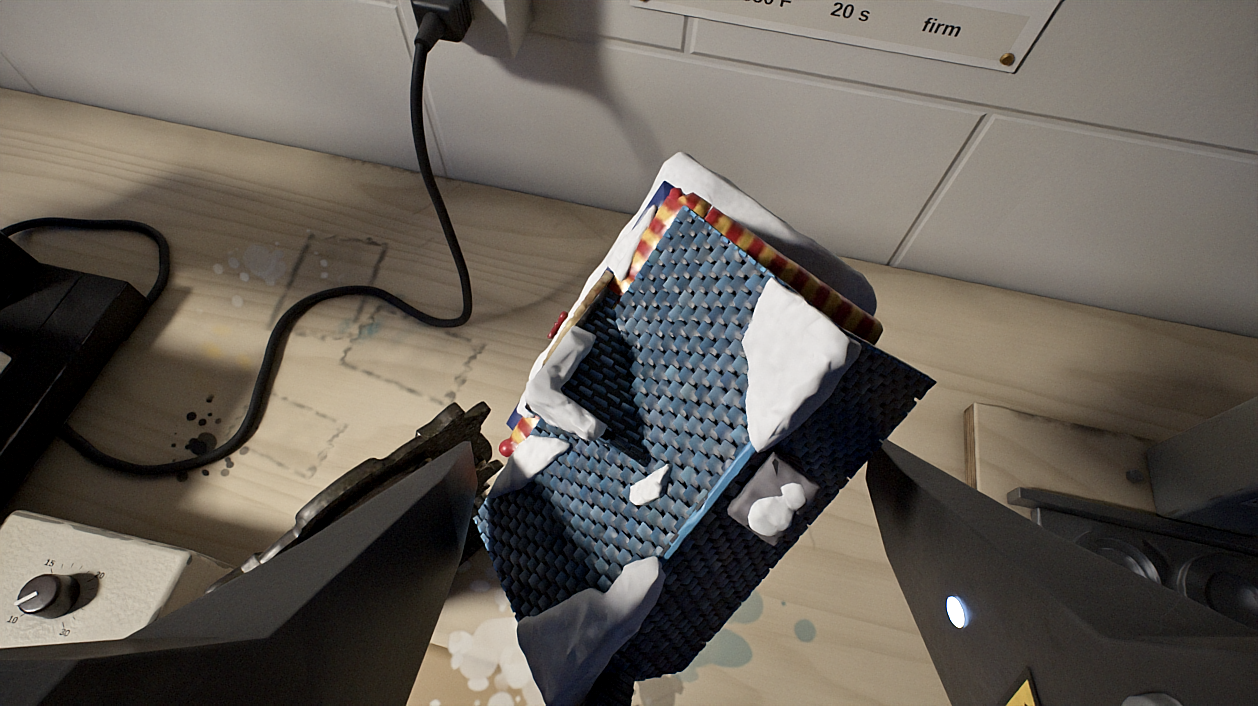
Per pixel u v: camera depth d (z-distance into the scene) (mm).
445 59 482
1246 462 387
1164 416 507
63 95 616
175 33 518
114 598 343
